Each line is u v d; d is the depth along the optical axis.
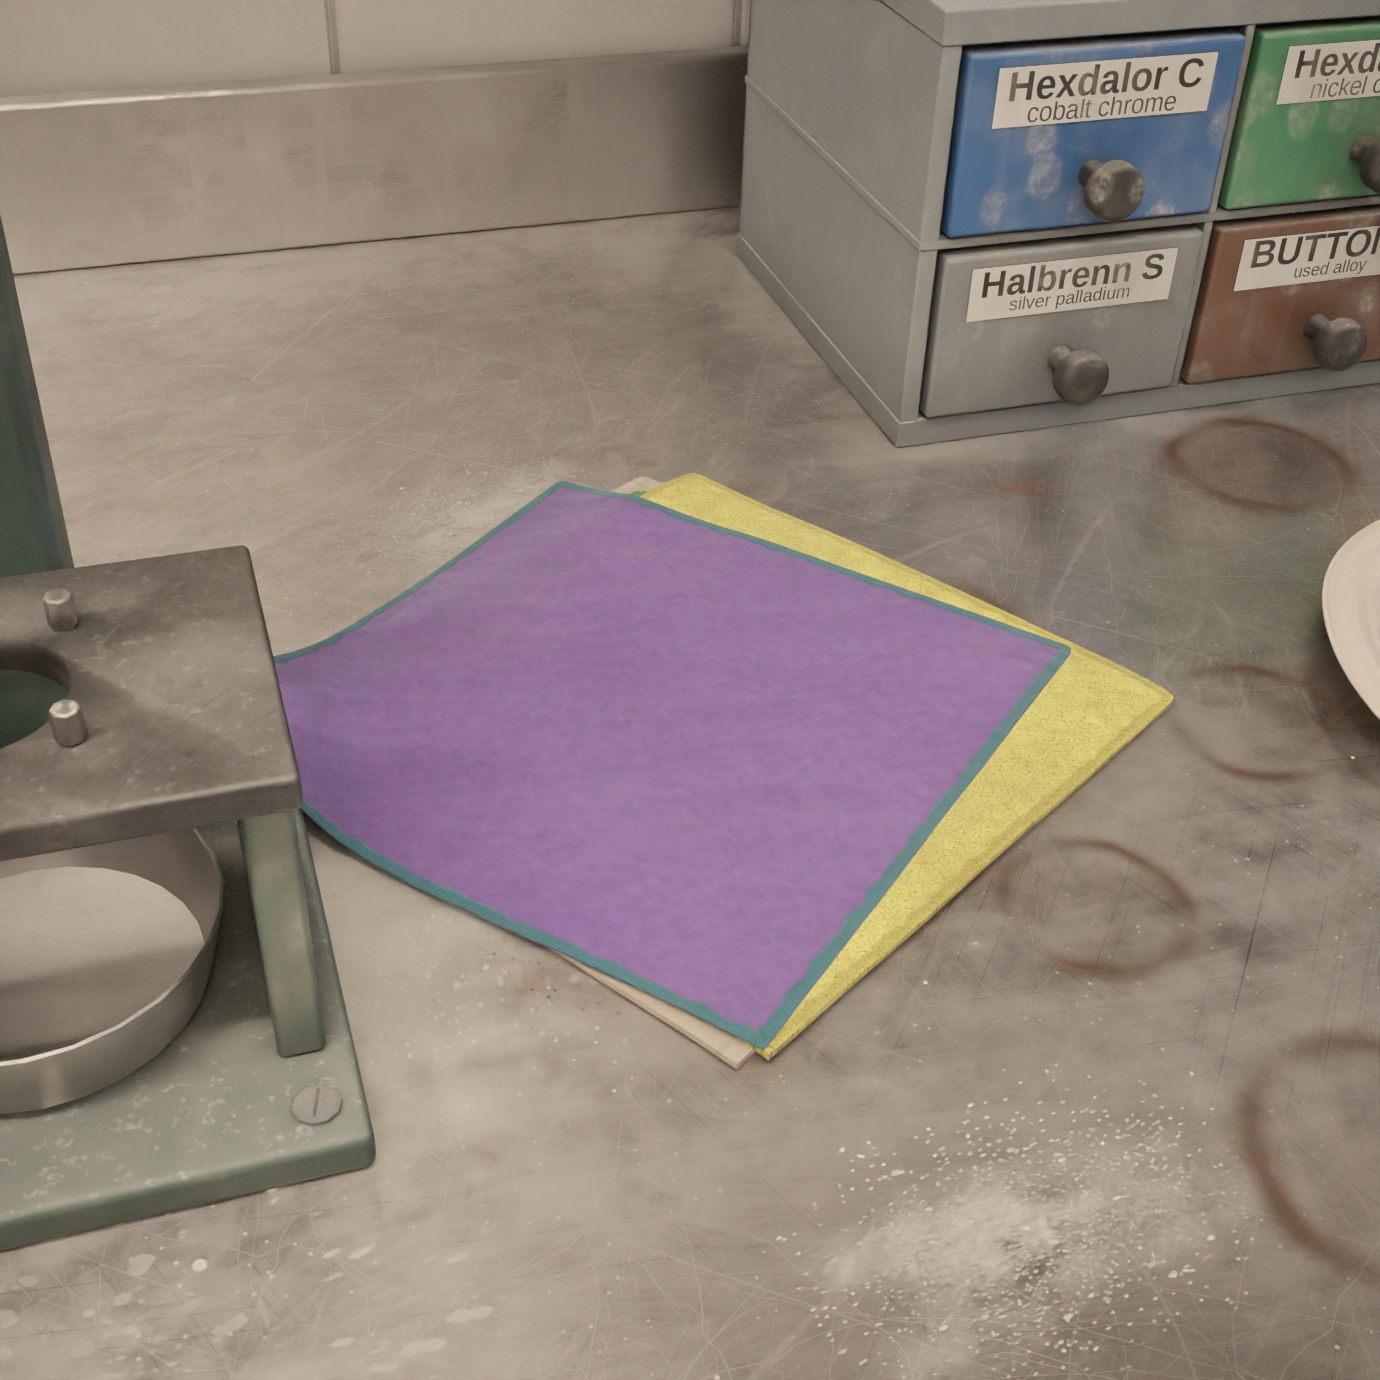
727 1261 0.415
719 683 0.586
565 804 0.534
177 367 0.768
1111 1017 0.480
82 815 0.377
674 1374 0.391
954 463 0.720
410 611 0.615
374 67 0.844
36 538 0.472
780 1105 0.452
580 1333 0.399
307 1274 0.409
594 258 0.874
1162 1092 0.459
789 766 0.552
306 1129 0.427
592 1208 0.426
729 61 0.883
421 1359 0.392
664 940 0.489
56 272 0.843
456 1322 0.400
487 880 0.508
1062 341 0.720
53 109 0.800
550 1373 0.390
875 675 0.591
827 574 0.640
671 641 0.604
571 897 0.502
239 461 0.705
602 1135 0.443
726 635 0.608
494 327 0.809
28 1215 0.406
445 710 0.570
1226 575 0.659
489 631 0.606
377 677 0.583
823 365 0.788
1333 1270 0.418
